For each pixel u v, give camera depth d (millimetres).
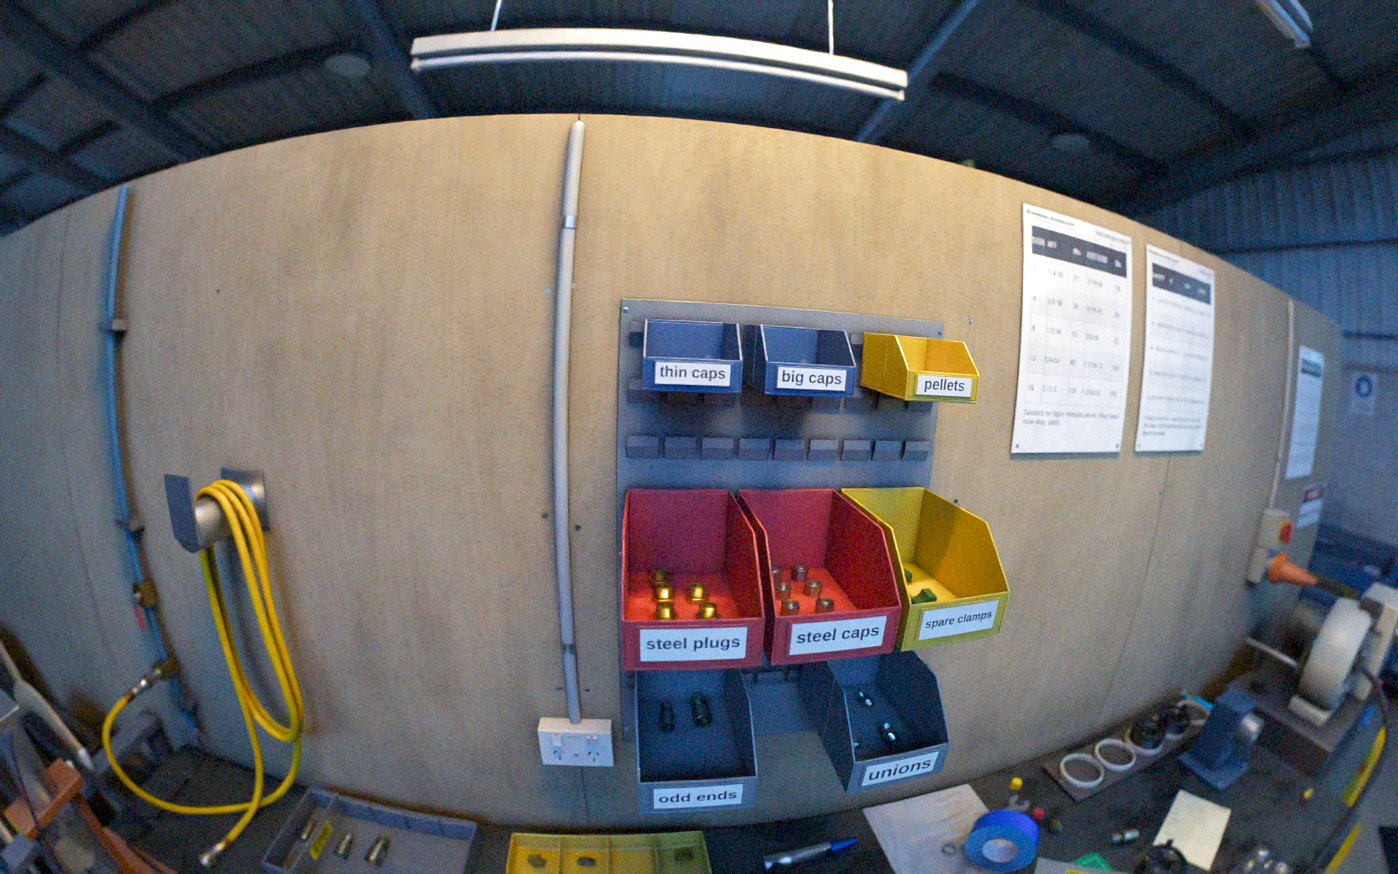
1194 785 664
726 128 648
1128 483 845
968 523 625
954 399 593
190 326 545
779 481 720
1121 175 3963
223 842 418
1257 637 1103
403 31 2486
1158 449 846
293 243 567
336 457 619
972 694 846
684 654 474
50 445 476
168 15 1374
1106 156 3724
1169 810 627
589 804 754
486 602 681
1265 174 2460
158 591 572
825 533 728
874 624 502
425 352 625
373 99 3200
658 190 646
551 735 687
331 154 559
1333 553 1730
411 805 704
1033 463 793
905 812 808
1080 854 604
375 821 637
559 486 662
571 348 657
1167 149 3294
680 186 650
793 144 664
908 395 582
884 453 733
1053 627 859
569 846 695
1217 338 856
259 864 429
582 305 651
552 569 690
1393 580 832
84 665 525
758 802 805
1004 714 873
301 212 563
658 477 692
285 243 564
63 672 503
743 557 584
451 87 3272
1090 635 886
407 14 2355
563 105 3735
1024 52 2684
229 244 543
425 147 585
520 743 718
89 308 479
